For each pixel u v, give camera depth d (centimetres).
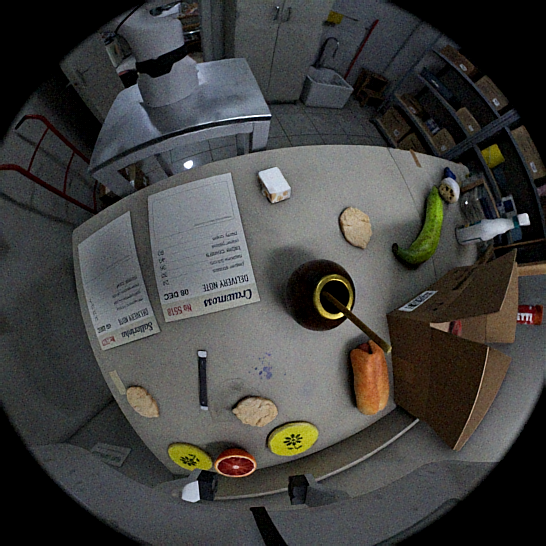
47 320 37.4
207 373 24.1
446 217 32.6
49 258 44.8
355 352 24.4
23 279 25.6
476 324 24.8
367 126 138.9
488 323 20.6
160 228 24.3
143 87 19.0
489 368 14.9
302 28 38.8
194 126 26.0
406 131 109.8
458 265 32.3
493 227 19.4
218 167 26.1
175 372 23.5
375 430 24.3
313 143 127.6
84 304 21.8
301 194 27.4
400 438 19.8
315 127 129.6
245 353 25.0
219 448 23.1
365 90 118.1
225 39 55.2
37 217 34.3
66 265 57.9
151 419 22.0
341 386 26.3
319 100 122.3
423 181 32.1
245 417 23.3
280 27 38.4
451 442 8.3
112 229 23.1
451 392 12.3
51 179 40.2
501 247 30.3
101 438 27.9
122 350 22.5
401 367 25.0
